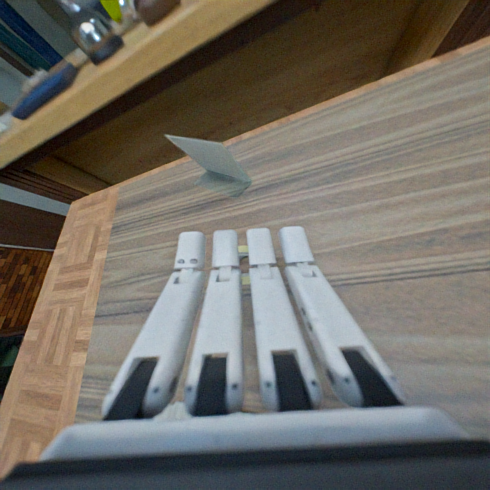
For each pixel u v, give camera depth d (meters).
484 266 0.101
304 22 0.303
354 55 0.360
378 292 0.114
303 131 0.192
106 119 0.330
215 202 0.199
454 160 0.128
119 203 0.273
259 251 0.069
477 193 0.115
